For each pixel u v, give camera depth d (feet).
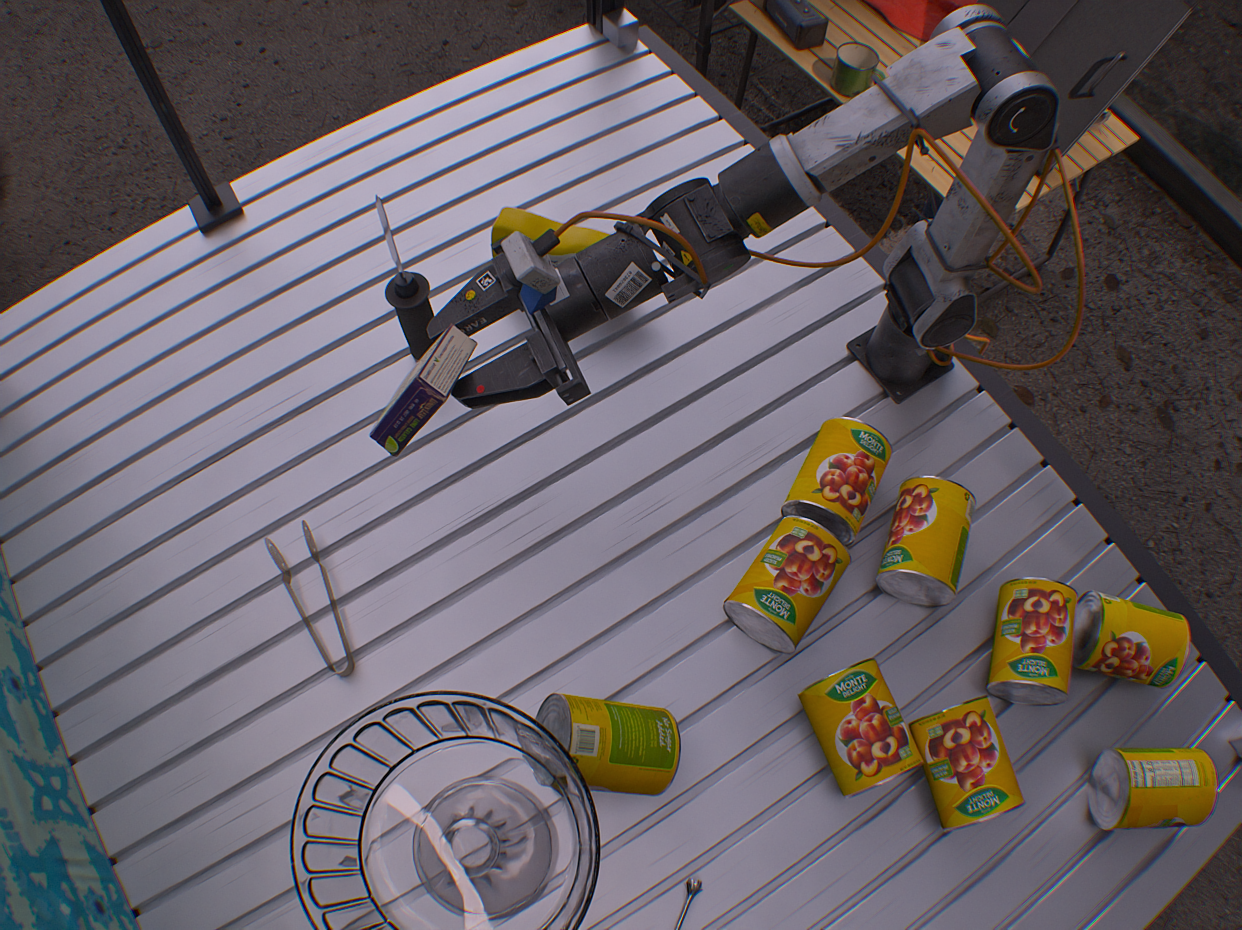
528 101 3.647
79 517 2.770
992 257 2.390
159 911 2.221
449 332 2.163
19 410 2.957
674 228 2.072
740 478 2.856
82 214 7.031
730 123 3.590
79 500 2.799
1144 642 2.359
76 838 2.171
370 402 2.972
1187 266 6.860
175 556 2.716
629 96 3.645
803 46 5.658
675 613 2.657
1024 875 2.293
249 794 2.392
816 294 3.184
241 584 2.680
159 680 2.534
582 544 2.753
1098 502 2.833
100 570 2.688
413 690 2.583
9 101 7.823
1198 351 6.459
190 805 2.368
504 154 3.486
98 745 2.464
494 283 2.212
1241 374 6.356
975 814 2.172
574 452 2.893
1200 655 2.587
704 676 2.572
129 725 2.486
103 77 7.894
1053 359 2.288
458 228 3.310
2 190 7.220
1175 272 6.823
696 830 2.375
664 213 2.078
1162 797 2.154
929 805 2.396
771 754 2.470
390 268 3.226
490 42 7.918
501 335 3.093
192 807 2.366
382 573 2.707
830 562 2.492
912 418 2.959
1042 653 2.348
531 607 2.662
